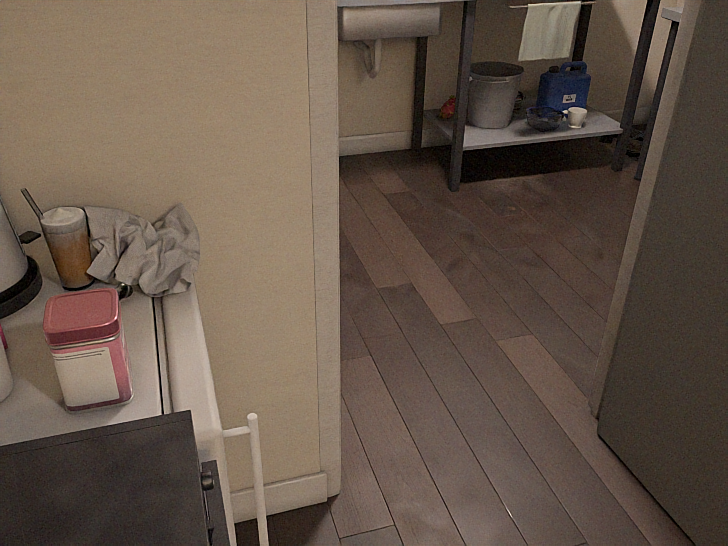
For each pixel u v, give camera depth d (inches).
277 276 54.88
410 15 114.87
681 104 58.07
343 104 140.97
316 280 56.15
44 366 34.25
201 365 34.70
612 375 73.09
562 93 138.15
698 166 57.39
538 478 72.18
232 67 45.75
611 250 113.15
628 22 150.69
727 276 56.38
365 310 97.71
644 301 66.39
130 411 31.62
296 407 62.43
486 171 139.99
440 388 83.85
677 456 65.61
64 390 30.78
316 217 53.23
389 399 82.07
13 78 42.33
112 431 26.71
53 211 38.69
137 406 31.90
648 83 160.12
